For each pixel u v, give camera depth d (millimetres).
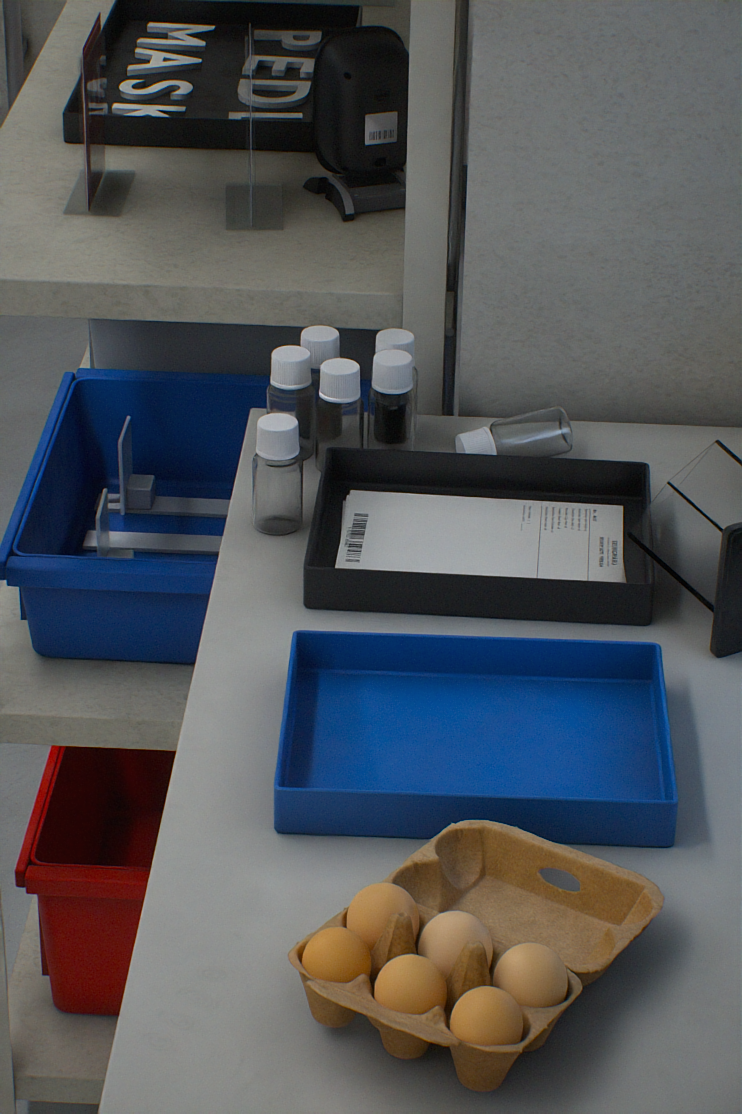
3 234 2186
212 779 1636
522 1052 1411
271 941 1493
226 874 1549
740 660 1774
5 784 3193
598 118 1983
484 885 1539
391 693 1722
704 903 1532
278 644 1782
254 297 2100
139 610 2357
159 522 2624
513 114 1985
